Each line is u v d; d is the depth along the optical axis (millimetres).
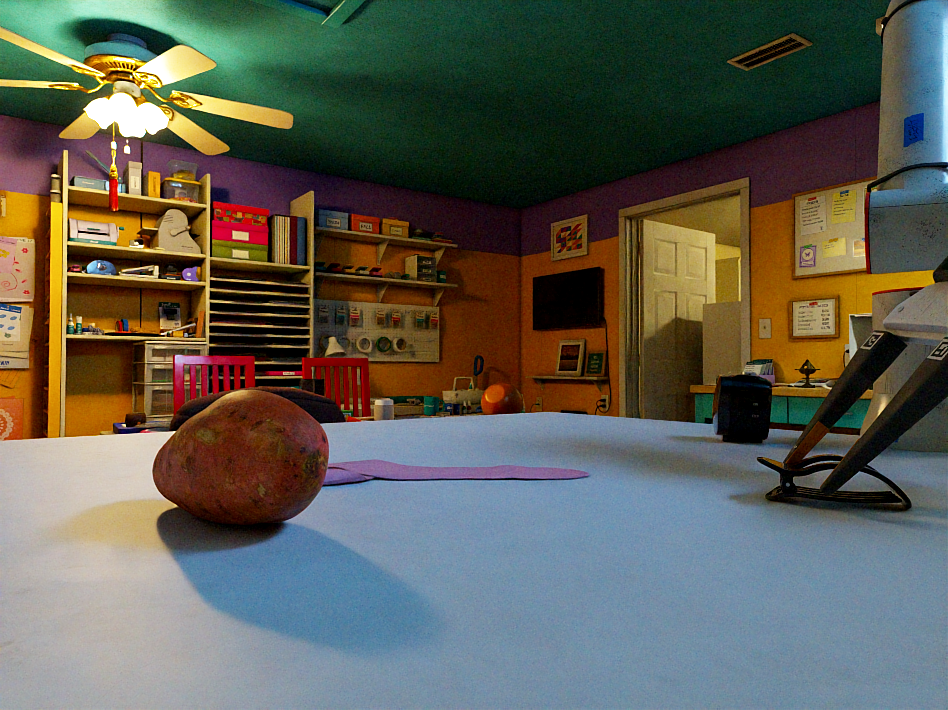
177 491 441
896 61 752
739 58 2941
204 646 260
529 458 795
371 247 4911
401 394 5034
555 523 463
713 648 258
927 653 256
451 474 659
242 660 247
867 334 3274
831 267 3606
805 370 3236
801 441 575
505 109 3534
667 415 4953
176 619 288
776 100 3429
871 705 216
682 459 790
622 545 406
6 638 269
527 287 5645
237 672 237
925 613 297
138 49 2717
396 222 4815
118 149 3974
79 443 958
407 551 392
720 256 7349
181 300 4156
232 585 332
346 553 388
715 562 372
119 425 2566
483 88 3271
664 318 4950
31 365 3711
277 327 4134
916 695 223
